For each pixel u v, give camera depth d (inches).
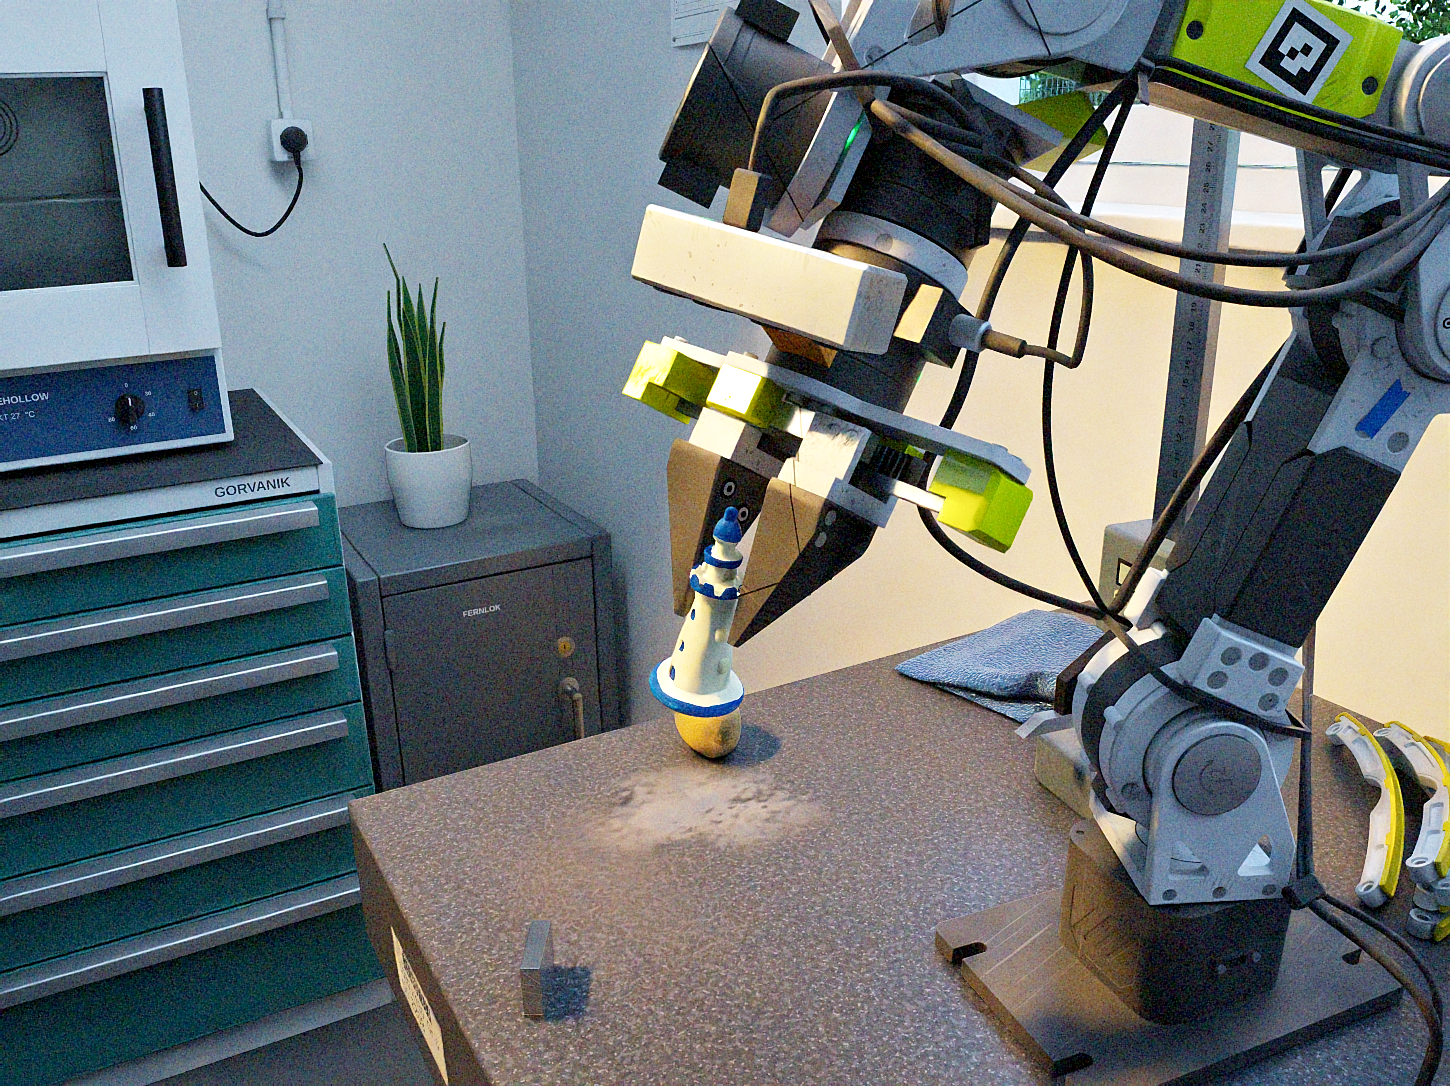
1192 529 19.26
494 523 77.13
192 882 59.24
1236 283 33.53
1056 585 42.40
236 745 57.10
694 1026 20.13
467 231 81.07
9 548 50.52
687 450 16.61
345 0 72.77
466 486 76.46
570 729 77.74
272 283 75.57
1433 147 14.62
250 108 71.85
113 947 57.87
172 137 52.53
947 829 25.89
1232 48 14.68
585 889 23.97
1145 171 40.48
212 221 72.65
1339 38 14.66
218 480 55.01
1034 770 27.83
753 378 16.09
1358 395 16.51
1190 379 23.59
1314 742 29.26
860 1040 19.74
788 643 60.32
